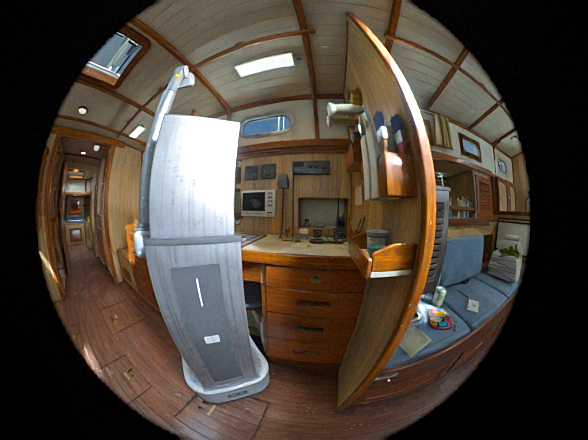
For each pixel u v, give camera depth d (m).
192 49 0.375
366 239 0.438
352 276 0.482
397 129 0.253
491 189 0.469
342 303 0.491
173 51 0.321
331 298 0.501
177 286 0.276
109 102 0.387
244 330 0.374
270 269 0.556
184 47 0.337
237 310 0.364
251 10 0.208
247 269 0.598
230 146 0.359
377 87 0.313
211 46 0.399
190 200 0.312
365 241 0.439
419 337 0.301
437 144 0.648
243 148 1.060
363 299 0.486
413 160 0.235
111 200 1.038
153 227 0.261
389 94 0.260
